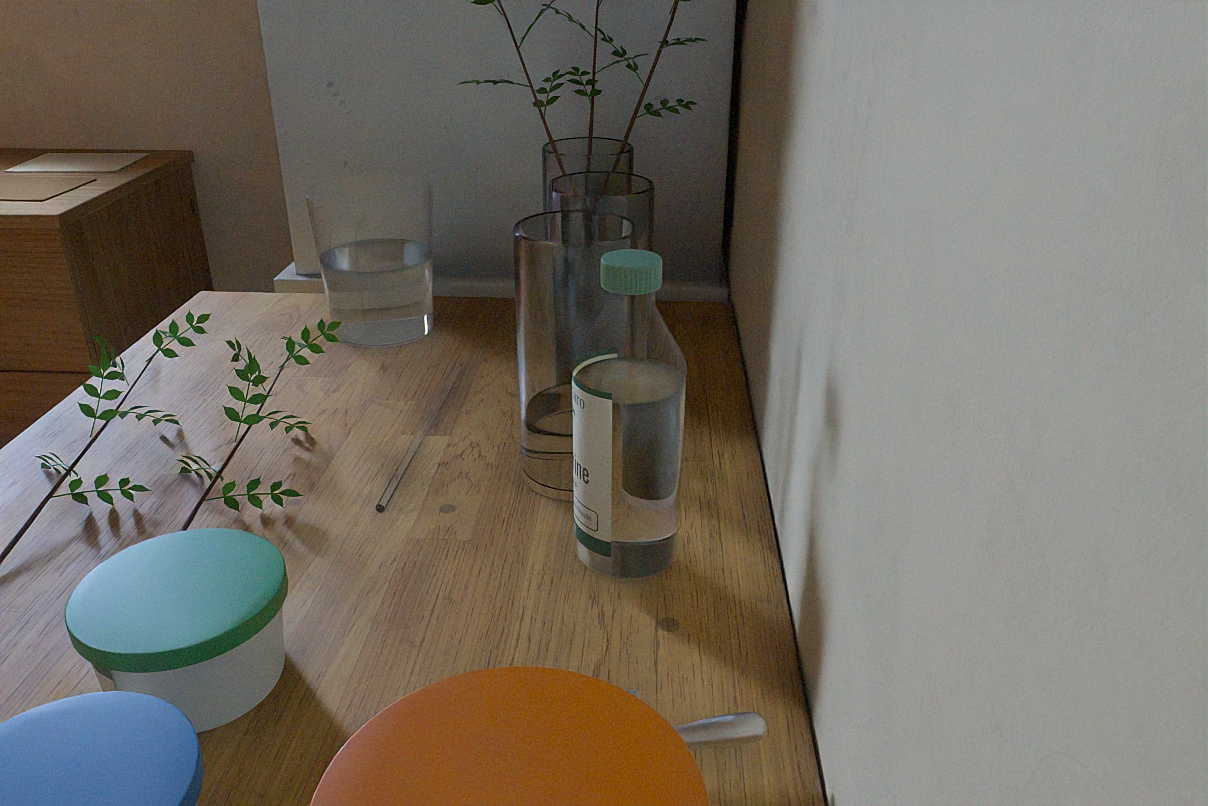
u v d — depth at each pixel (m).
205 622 0.474
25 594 0.593
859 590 0.402
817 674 0.493
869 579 0.384
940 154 0.304
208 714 0.486
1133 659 0.176
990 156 0.258
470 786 0.321
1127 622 0.179
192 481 0.714
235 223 1.935
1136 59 0.181
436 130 1.054
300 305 1.045
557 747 0.336
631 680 0.525
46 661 0.539
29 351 1.569
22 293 1.524
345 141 1.065
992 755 0.245
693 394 0.845
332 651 0.546
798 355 0.585
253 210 1.920
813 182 0.546
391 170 1.076
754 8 0.915
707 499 0.690
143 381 0.871
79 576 0.609
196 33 1.777
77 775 0.389
